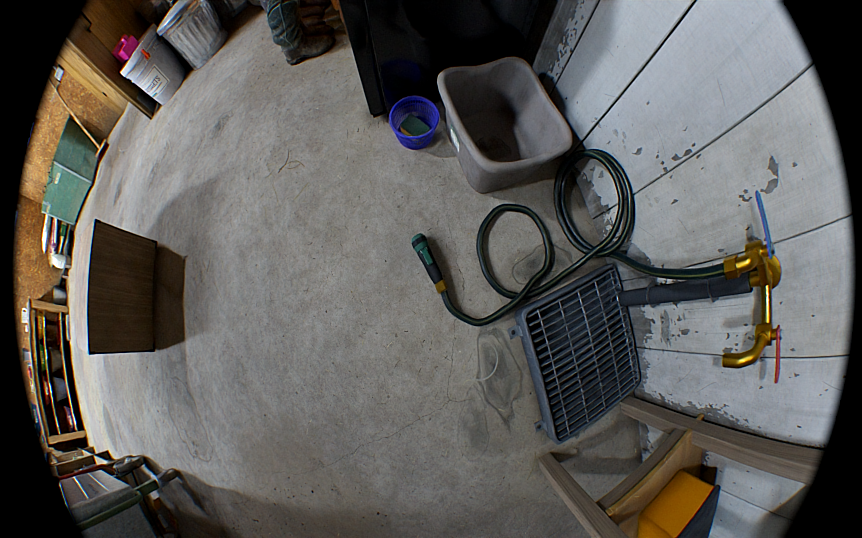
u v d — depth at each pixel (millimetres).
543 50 608
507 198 729
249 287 679
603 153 549
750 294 209
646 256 518
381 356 666
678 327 436
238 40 847
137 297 537
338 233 706
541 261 707
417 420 645
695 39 166
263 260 691
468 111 735
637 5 242
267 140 747
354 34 429
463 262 702
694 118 256
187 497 536
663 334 496
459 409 651
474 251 707
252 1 816
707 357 338
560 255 711
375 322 677
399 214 716
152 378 608
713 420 298
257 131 753
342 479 612
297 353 659
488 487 619
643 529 271
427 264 663
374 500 606
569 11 426
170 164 740
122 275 455
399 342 672
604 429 642
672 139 333
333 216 712
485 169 526
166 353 631
